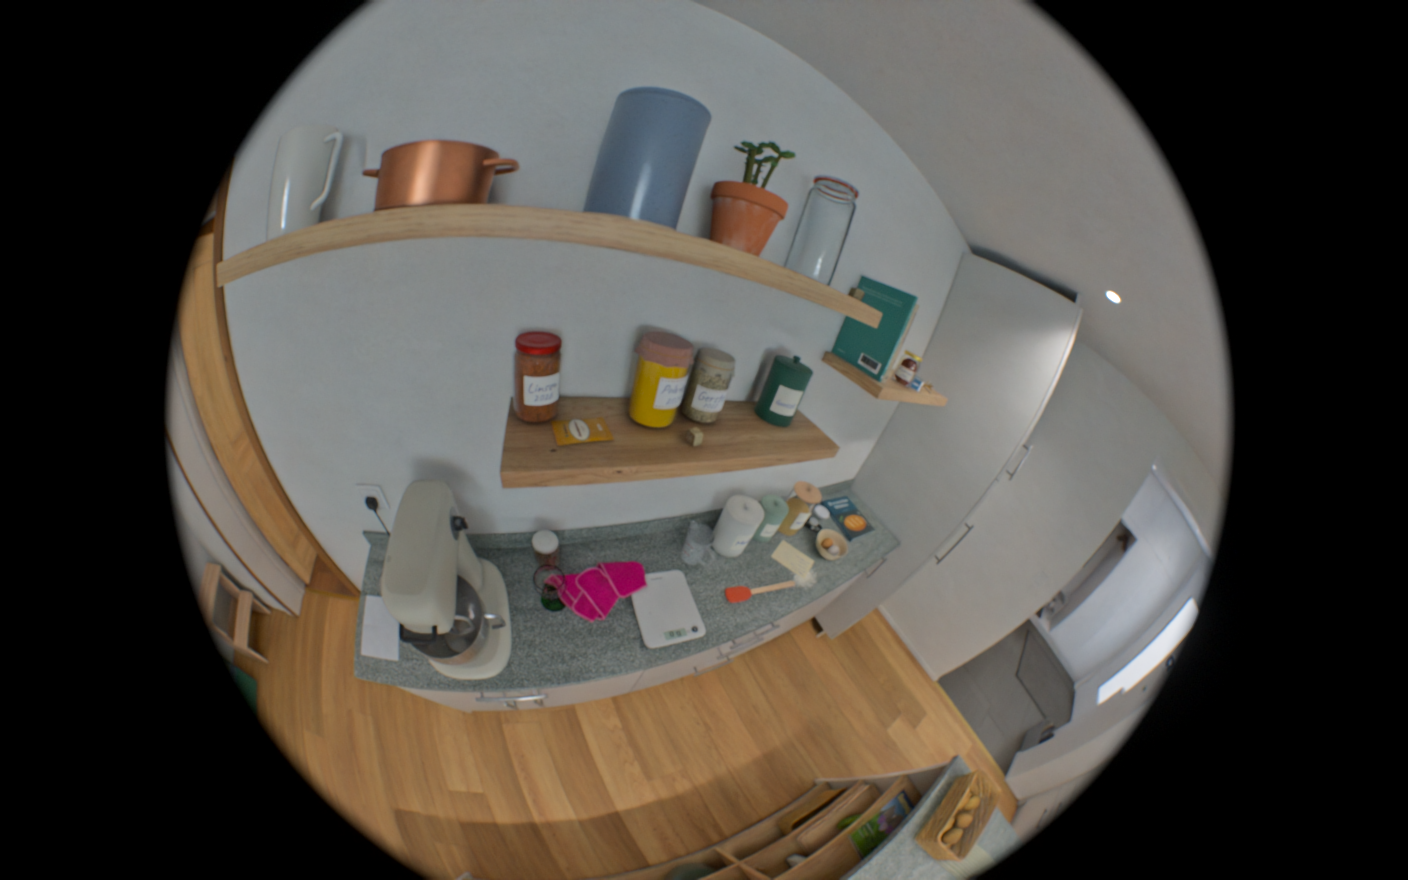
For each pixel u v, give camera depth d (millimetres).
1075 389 740
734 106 365
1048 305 562
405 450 463
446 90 156
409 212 156
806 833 305
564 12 137
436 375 433
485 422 532
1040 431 952
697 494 955
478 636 372
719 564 915
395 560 294
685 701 1100
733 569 910
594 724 877
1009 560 1029
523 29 135
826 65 301
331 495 378
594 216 253
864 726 991
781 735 973
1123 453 441
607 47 221
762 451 611
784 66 318
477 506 628
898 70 220
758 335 702
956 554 1364
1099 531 521
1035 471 968
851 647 1505
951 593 1332
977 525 1270
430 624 278
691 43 253
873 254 695
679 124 261
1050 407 893
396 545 314
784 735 973
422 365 408
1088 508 620
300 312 193
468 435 527
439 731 496
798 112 398
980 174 383
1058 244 350
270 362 165
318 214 119
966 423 941
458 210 185
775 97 367
